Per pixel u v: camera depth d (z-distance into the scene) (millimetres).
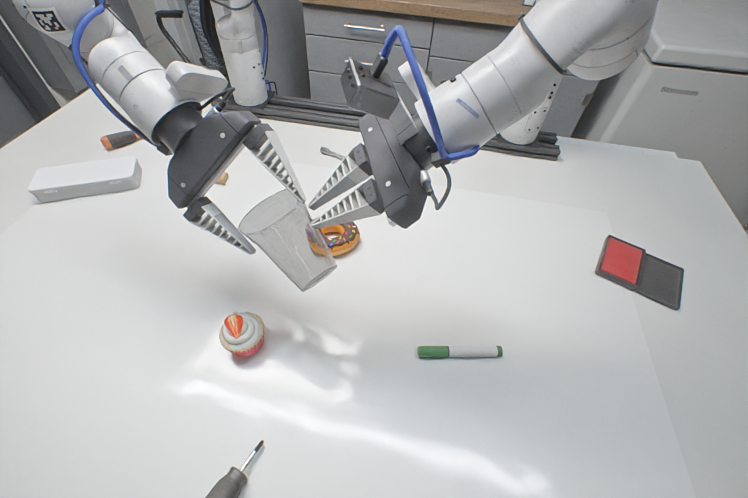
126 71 404
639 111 1334
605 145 991
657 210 825
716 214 822
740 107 1251
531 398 550
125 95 408
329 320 626
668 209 828
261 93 991
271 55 1500
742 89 1211
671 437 521
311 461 490
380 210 396
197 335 602
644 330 629
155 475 475
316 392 549
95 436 503
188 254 709
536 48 303
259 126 414
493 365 582
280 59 1586
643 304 663
